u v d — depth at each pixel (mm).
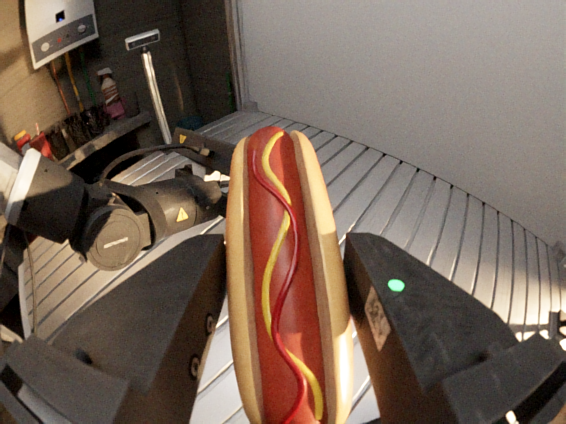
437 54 344
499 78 271
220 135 691
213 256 79
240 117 786
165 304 53
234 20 577
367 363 58
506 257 325
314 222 90
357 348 262
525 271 291
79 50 657
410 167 545
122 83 1048
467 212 425
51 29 418
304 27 504
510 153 335
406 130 509
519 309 241
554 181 259
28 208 87
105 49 841
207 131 720
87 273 342
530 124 263
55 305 281
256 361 72
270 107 774
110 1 666
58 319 262
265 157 101
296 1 459
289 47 575
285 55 602
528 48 175
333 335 71
